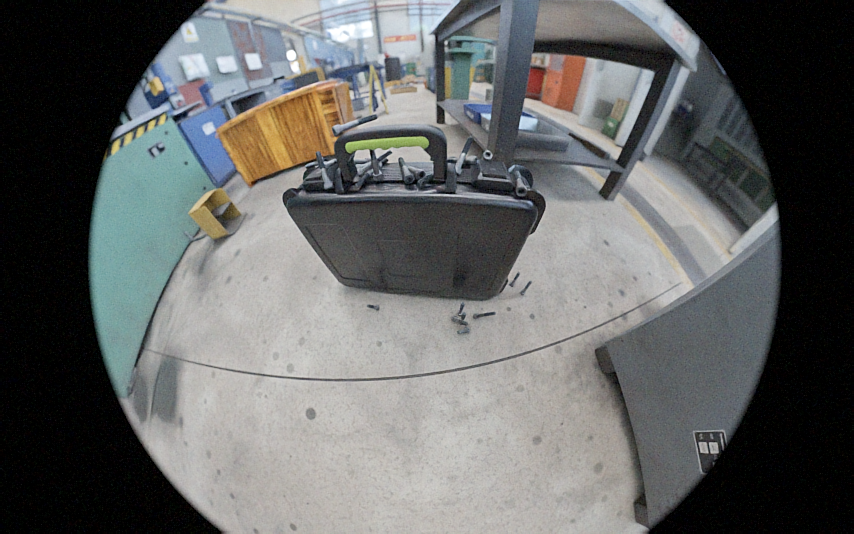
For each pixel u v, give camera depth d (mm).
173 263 605
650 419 192
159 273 498
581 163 651
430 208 284
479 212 280
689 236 696
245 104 1623
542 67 2865
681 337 173
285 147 977
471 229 315
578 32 423
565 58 2029
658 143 2025
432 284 474
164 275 533
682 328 173
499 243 335
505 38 314
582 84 2350
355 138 217
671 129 1719
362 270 460
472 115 907
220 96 1293
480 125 869
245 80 1637
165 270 543
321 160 270
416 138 216
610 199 843
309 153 1072
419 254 384
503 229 302
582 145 807
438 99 1375
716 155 1294
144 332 342
